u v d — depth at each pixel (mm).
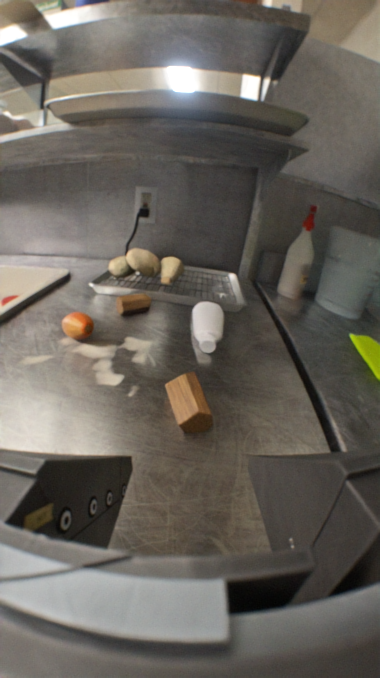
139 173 599
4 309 355
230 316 454
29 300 415
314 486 51
